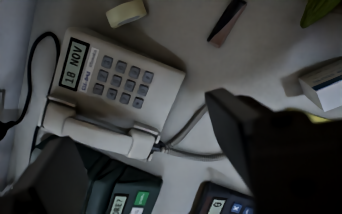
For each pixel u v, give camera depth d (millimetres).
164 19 409
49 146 93
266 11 381
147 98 422
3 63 419
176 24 408
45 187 73
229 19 386
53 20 442
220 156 448
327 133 59
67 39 384
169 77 411
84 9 427
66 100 408
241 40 398
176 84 416
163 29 414
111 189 445
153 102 425
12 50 427
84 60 395
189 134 456
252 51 400
